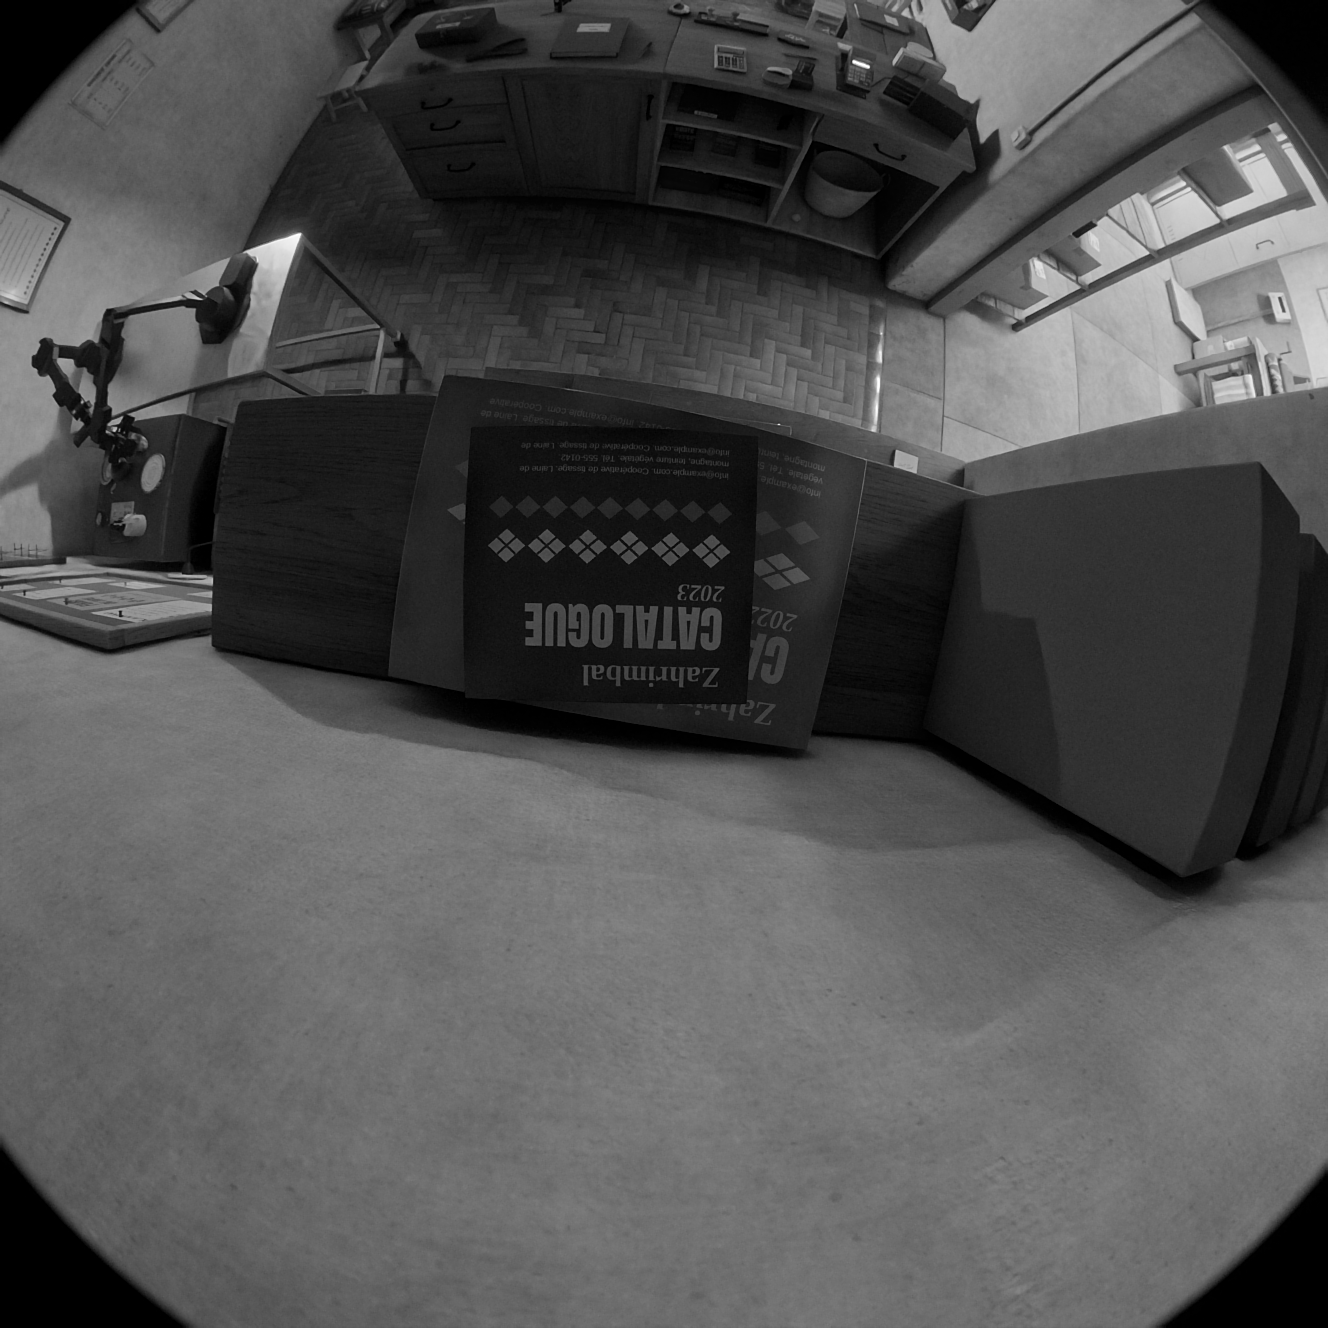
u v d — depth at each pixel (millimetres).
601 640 366
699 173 1642
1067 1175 53
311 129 1434
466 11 682
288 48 759
